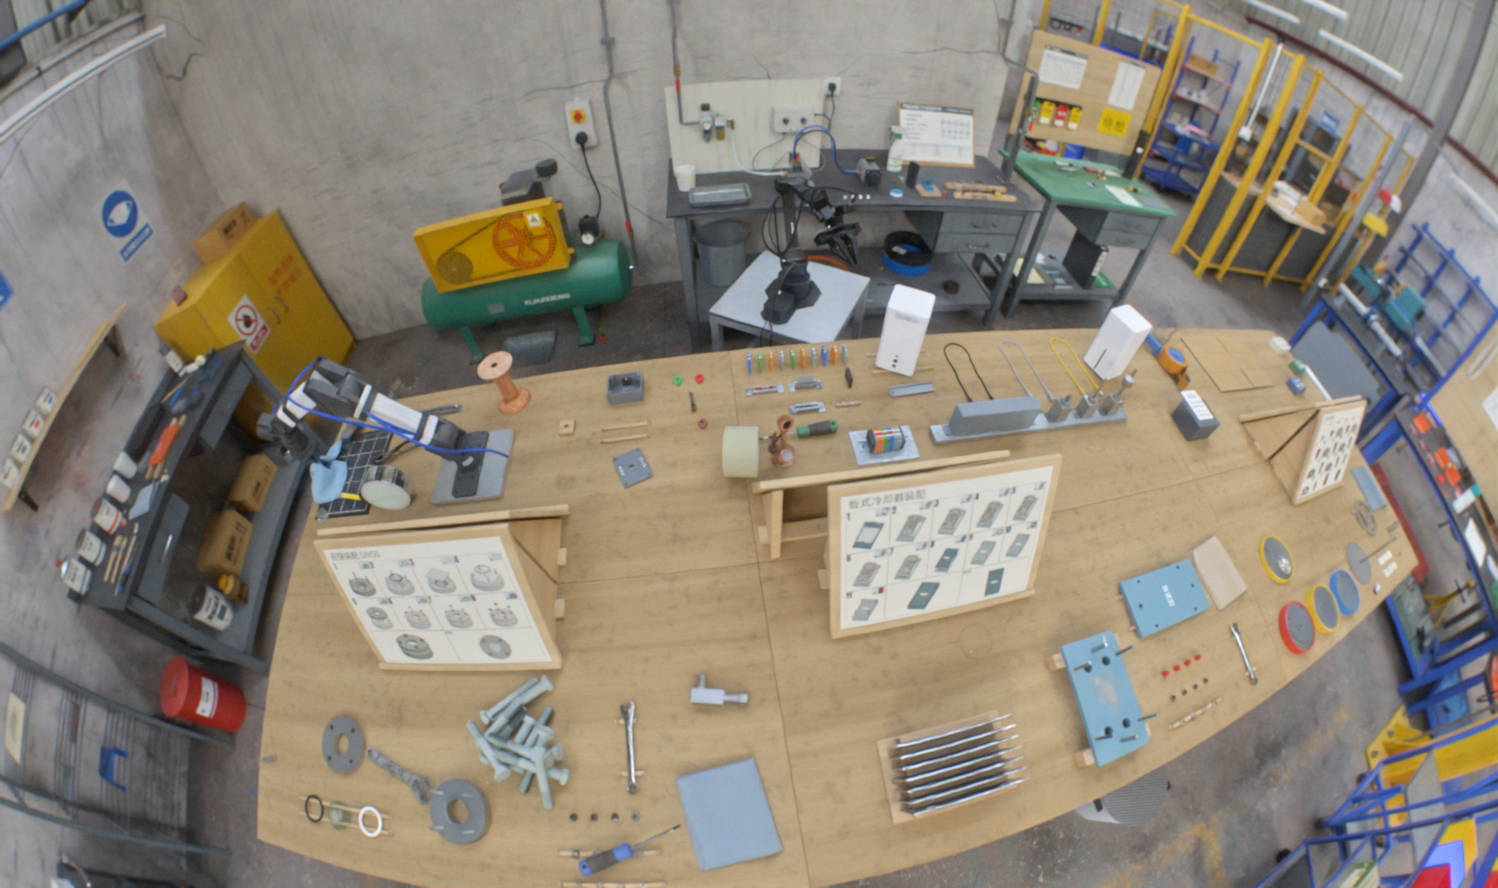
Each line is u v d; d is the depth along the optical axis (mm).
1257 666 842
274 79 1258
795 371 1369
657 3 1643
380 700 802
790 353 1369
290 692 767
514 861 658
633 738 821
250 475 1705
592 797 749
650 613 969
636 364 1380
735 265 2499
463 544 752
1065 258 2860
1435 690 1043
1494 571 804
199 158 1308
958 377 1372
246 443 1893
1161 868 1115
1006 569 947
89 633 693
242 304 1587
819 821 742
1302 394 1431
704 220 2628
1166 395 1369
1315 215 2523
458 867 630
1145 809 1092
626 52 1804
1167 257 3525
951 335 1479
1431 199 2107
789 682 895
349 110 1581
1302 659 829
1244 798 1199
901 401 1312
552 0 1520
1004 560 935
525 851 672
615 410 1279
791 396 1315
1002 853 1246
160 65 771
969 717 841
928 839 715
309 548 993
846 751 818
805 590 1006
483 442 1178
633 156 2244
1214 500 1132
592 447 1208
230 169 1472
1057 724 827
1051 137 2324
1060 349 1467
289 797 623
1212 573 996
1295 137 2159
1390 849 687
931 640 943
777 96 1890
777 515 893
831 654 928
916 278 2694
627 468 1166
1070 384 1375
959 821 731
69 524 685
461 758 761
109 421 959
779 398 1310
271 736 693
